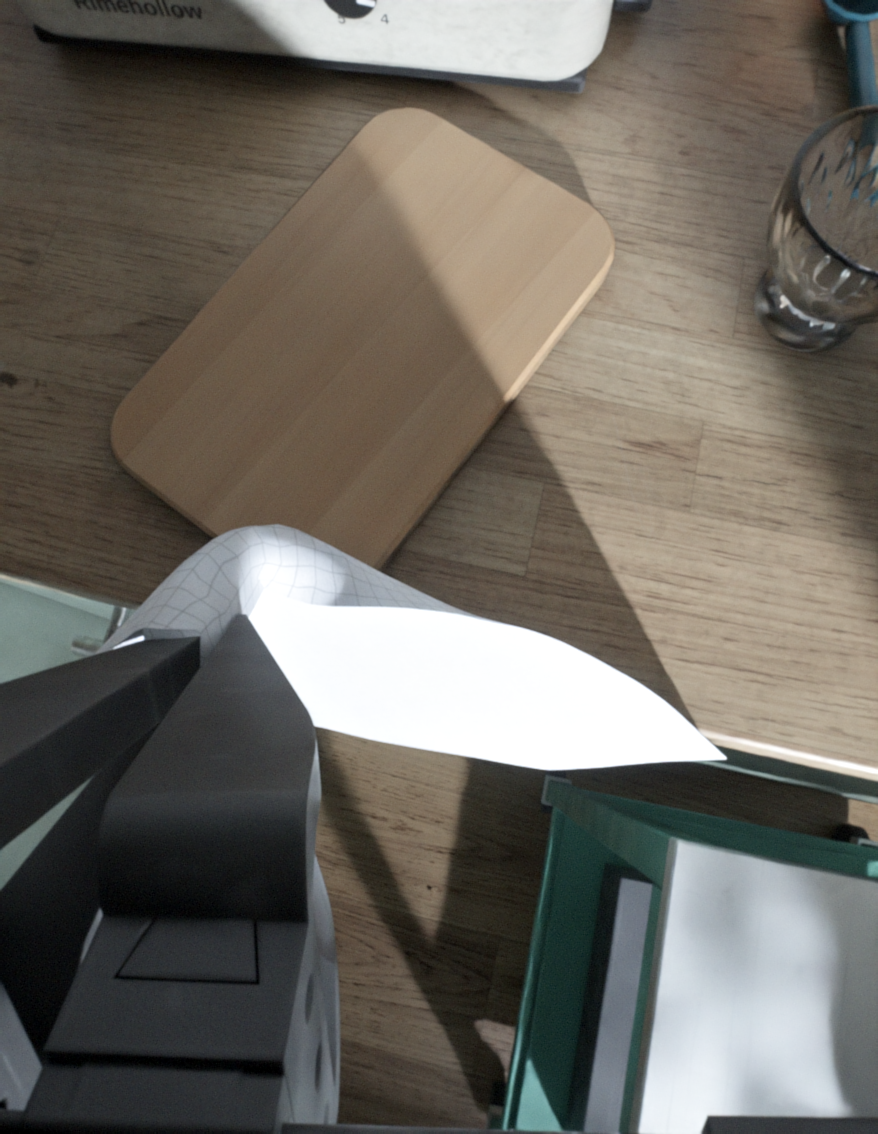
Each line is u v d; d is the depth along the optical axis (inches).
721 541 12.41
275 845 2.71
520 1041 35.53
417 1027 43.01
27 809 3.28
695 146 14.18
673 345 13.25
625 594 12.27
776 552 12.34
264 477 12.43
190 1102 2.22
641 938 32.21
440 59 13.70
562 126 14.38
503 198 13.50
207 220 14.17
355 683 12.44
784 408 12.91
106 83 15.01
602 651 12.07
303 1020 2.63
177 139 14.63
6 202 14.44
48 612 30.95
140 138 14.67
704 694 11.86
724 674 11.92
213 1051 2.31
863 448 12.70
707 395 13.01
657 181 14.03
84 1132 2.16
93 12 13.82
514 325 12.91
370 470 12.40
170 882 2.68
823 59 14.55
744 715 11.76
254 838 2.72
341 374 12.81
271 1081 2.28
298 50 13.98
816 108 14.29
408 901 44.61
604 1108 30.76
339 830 45.67
